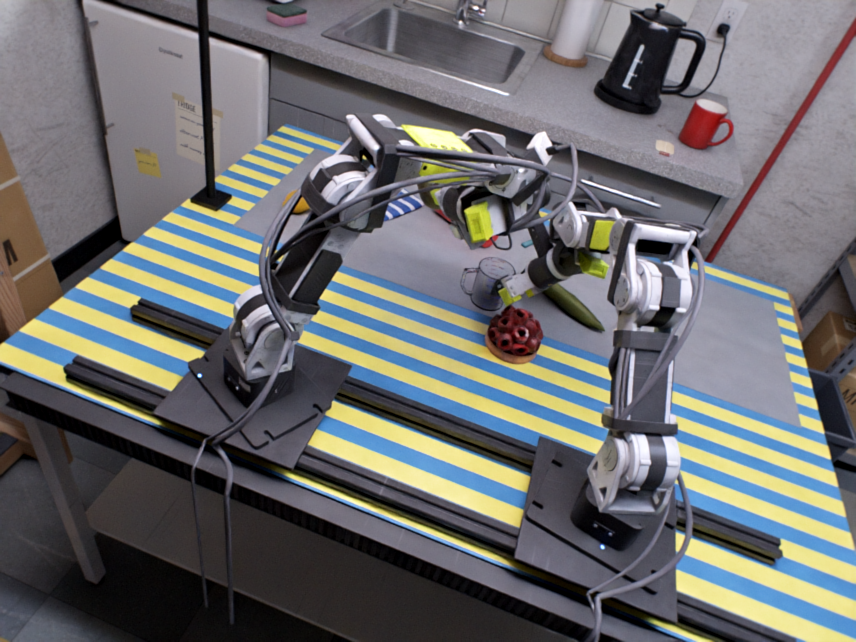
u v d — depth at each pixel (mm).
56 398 845
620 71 1574
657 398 732
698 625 747
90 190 2031
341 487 809
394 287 1154
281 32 1565
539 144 870
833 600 832
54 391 853
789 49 1742
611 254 777
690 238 736
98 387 853
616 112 1584
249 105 1687
